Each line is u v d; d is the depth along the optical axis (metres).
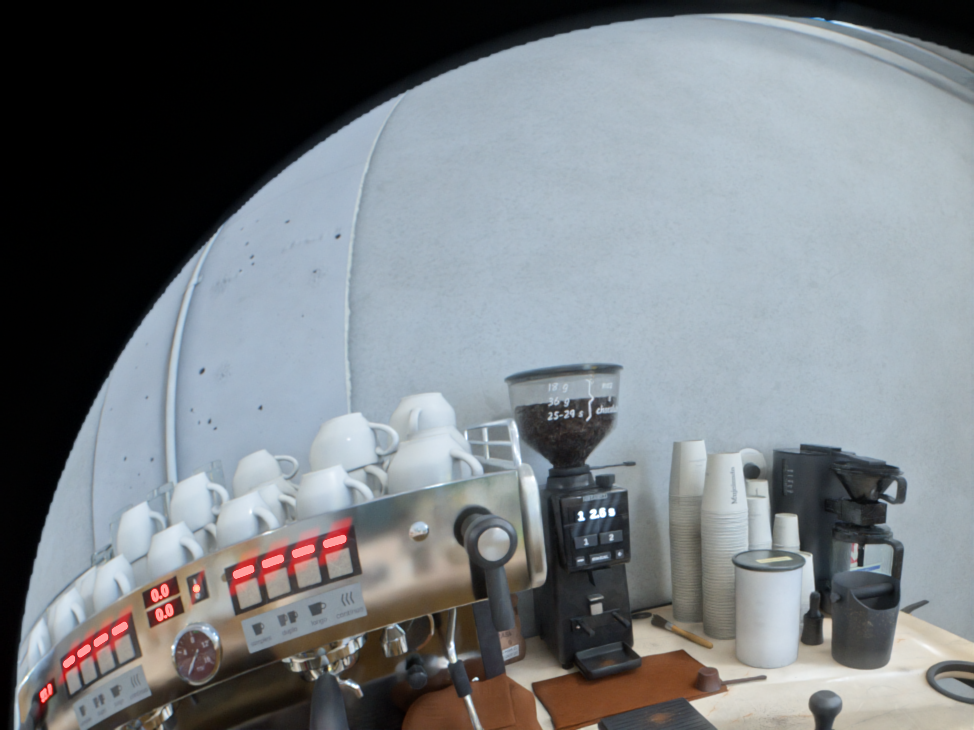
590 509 0.872
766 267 1.061
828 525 1.263
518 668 1.062
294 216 0.466
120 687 0.300
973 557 1.908
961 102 0.920
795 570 0.961
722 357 1.131
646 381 1.075
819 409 1.322
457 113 0.504
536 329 0.904
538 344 0.922
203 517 0.376
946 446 1.607
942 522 1.743
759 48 0.626
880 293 1.236
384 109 0.342
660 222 0.894
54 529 0.376
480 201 0.692
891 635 1.019
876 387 1.376
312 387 0.714
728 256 1.007
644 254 0.922
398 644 0.529
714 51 0.606
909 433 1.508
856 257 1.148
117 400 0.394
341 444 0.453
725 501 1.018
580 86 0.585
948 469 1.655
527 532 0.479
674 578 1.200
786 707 0.926
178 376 0.507
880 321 1.280
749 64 0.672
